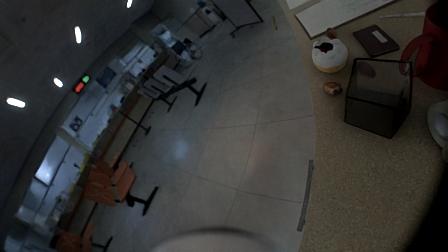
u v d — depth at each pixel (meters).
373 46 0.104
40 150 2.632
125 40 5.559
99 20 2.871
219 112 1.683
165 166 1.787
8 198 1.307
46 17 1.198
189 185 1.217
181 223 0.903
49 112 2.966
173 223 0.953
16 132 1.554
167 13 5.970
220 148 1.277
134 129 4.535
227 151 1.182
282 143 0.800
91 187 1.165
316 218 0.084
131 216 1.450
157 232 0.963
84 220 2.453
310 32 0.279
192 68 2.234
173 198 1.224
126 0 3.303
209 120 1.740
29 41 1.129
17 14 0.695
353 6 0.160
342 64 0.151
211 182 1.058
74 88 3.864
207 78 2.650
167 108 3.401
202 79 2.819
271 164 0.766
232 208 0.735
